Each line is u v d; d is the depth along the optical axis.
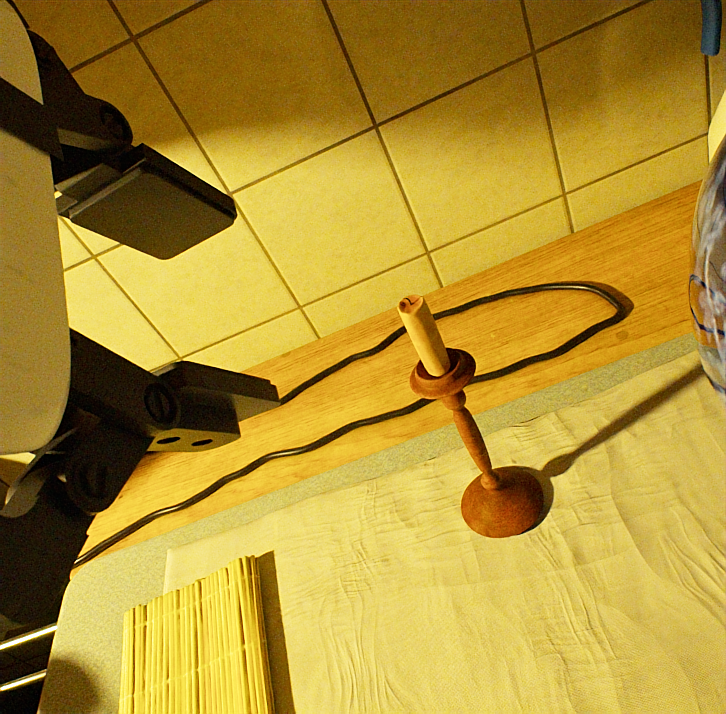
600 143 0.619
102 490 0.117
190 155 0.572
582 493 0.436
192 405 0.152
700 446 0.427
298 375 0.683
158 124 0.552
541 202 0.652
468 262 0.687
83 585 0.559
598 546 0.407
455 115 0.582
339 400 0.631
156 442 0.151
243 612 0.459
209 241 0.629
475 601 0.413
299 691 0.417
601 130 0.611
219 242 0.631
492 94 0.574
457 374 0.361
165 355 0.712
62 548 0.110
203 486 0.621
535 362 0.563
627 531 0.406
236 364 0.734
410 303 0.343
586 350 0.553
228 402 0.160
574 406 0.488
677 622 0.359
